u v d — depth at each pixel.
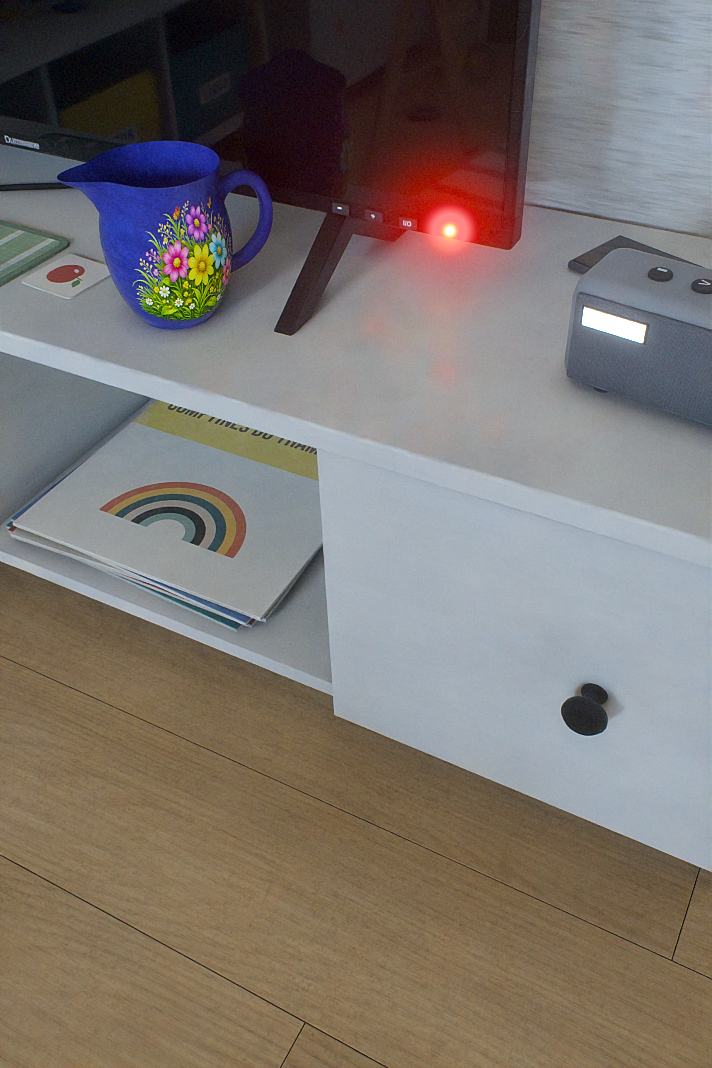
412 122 0.739
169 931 0.915
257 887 0.944
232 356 0.775
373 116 0.751
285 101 0.779
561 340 0.780
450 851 0.967
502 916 0.917
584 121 0.908
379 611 0.815
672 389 0.675
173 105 0.831
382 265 0.881
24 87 0.895
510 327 0.797
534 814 0.995
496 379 0.742
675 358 0.660
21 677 1.144
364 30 0.715
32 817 1.007
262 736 1.073
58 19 0.835
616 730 0.765
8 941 0.912
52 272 0.881
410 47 0.707
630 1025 0.844
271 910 0.927
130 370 0.766
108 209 0.737
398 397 0.728
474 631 0.774
